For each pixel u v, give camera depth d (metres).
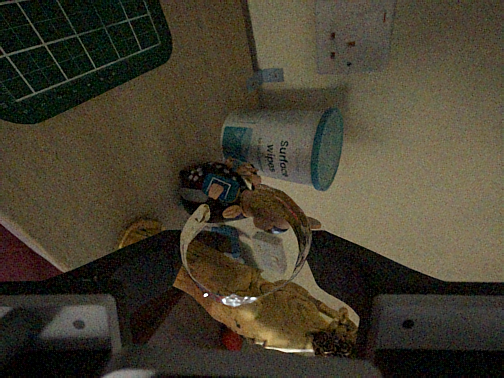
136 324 0.696
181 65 0.294
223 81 0.359
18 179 0.192
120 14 0.227
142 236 0.263
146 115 0.269
